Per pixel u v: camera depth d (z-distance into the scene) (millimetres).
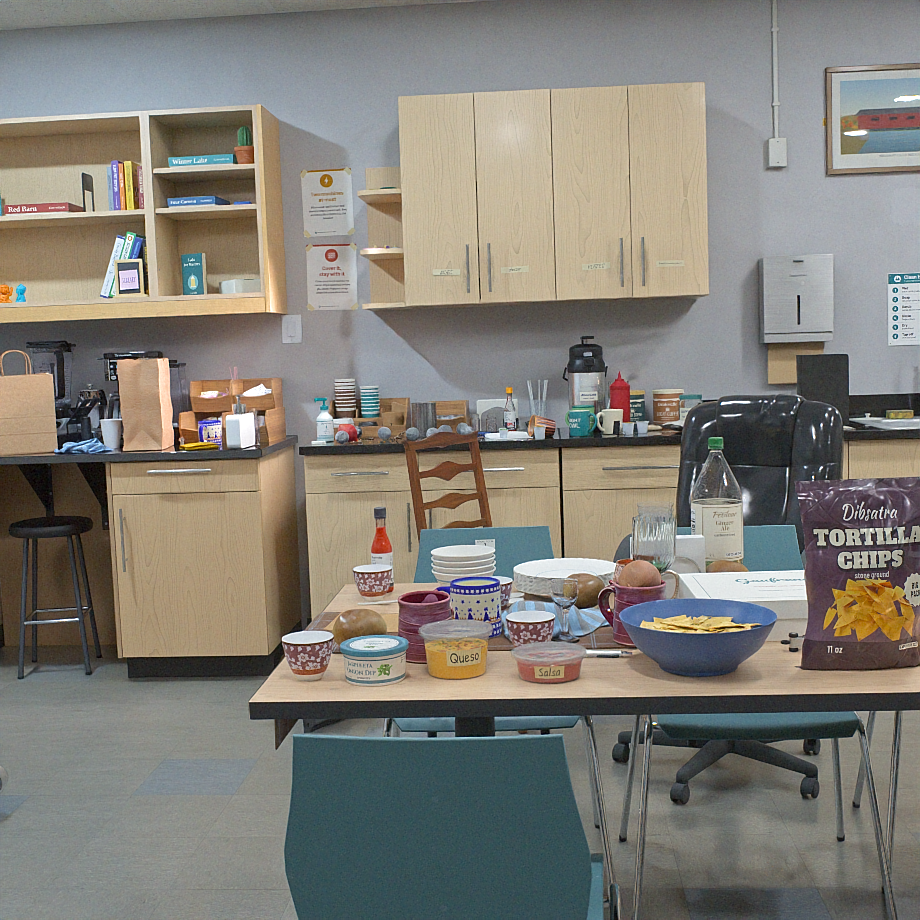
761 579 2246
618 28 4939
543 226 4710
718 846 2988
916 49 4863
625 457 4512
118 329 5211
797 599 2064
